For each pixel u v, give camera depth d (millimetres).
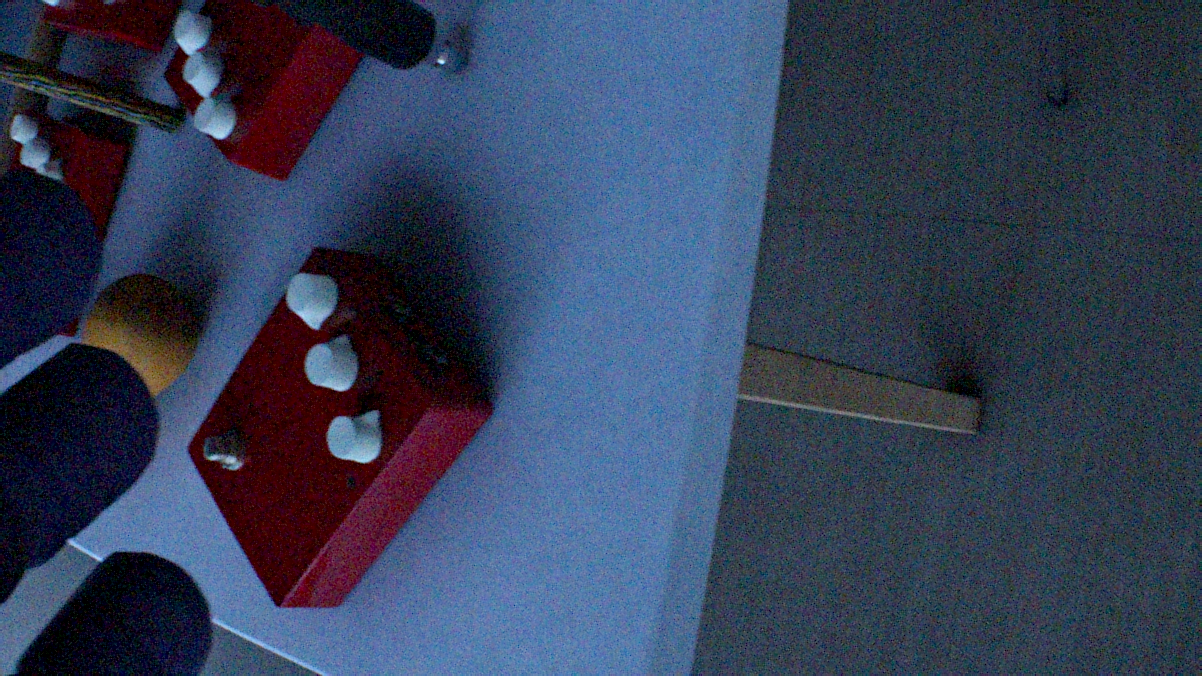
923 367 1051
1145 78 957
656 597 351
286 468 398
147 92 557
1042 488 968
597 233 382
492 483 392
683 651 371
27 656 82
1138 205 950
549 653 369
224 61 458
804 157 1152
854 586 1055
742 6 364
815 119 1151
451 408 372
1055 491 960
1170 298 922
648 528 356
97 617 86
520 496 384
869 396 804
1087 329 965
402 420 370
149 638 87
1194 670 852
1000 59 1045
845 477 1079
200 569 476
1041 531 961
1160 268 931
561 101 399
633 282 372
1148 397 922
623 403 367
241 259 486
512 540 384
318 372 377
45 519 80
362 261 419
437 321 416
